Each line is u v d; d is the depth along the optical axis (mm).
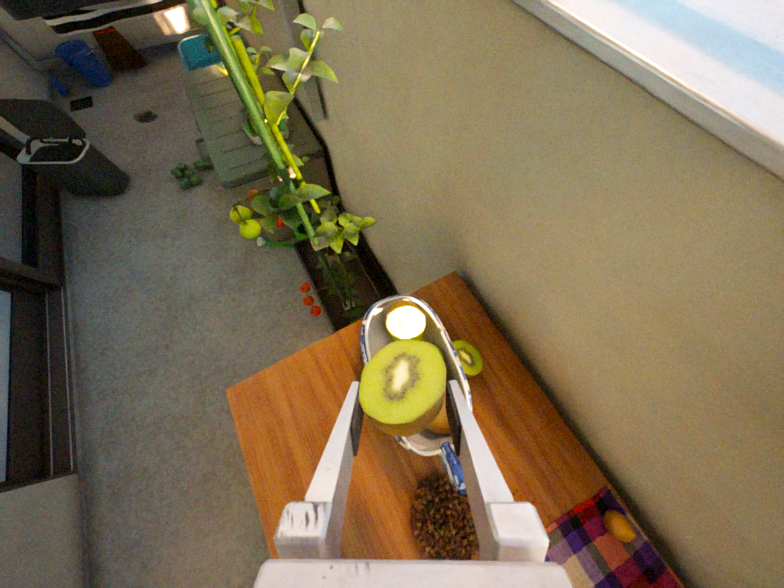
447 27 282
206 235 1402
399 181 576
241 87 221
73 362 1128
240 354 1154
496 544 80
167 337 1178
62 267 1307
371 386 149
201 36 1852
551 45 203
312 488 98
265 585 69
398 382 146
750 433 202
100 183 1407
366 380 154
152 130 1722
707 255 177
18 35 1683
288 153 298
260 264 1337
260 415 386
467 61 278
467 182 368
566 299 303
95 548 889
